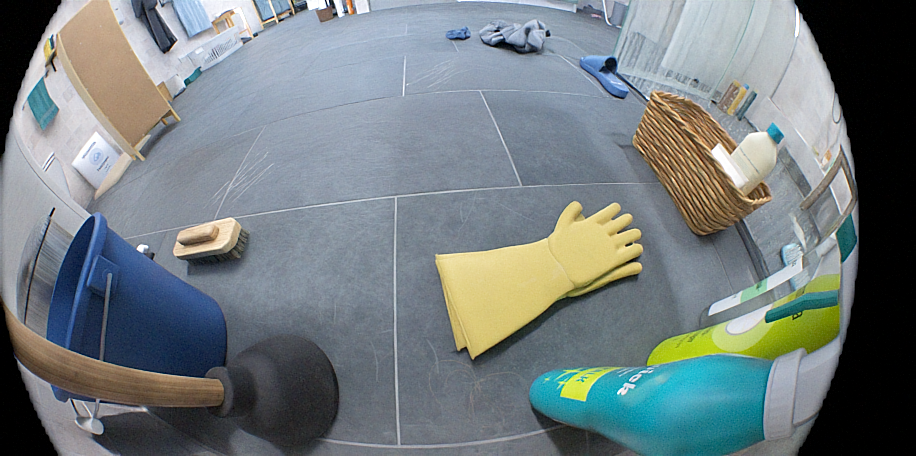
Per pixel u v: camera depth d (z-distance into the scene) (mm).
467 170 376
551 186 349
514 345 237
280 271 304
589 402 113
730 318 190
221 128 593
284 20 2535
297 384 178
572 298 257
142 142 773
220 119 640
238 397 127
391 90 549
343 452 184
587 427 113
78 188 541
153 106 613
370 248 314
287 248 324
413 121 461
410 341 249
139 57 767
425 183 367
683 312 219
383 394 219
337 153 427
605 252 250
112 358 82
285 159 439
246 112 619
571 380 154
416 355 241
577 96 506
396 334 255
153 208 431
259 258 318
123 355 94
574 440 171
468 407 207
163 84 1052
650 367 94
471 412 204
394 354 243
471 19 1013
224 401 119
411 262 300
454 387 220
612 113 466
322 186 384
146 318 132
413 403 213
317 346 244
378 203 353
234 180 428
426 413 207
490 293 241
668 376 68
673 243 275
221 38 1457
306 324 264
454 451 183
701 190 245
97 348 68
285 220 352
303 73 730
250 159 460
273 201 378
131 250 144
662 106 286
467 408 207
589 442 166
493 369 226
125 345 99
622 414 77
